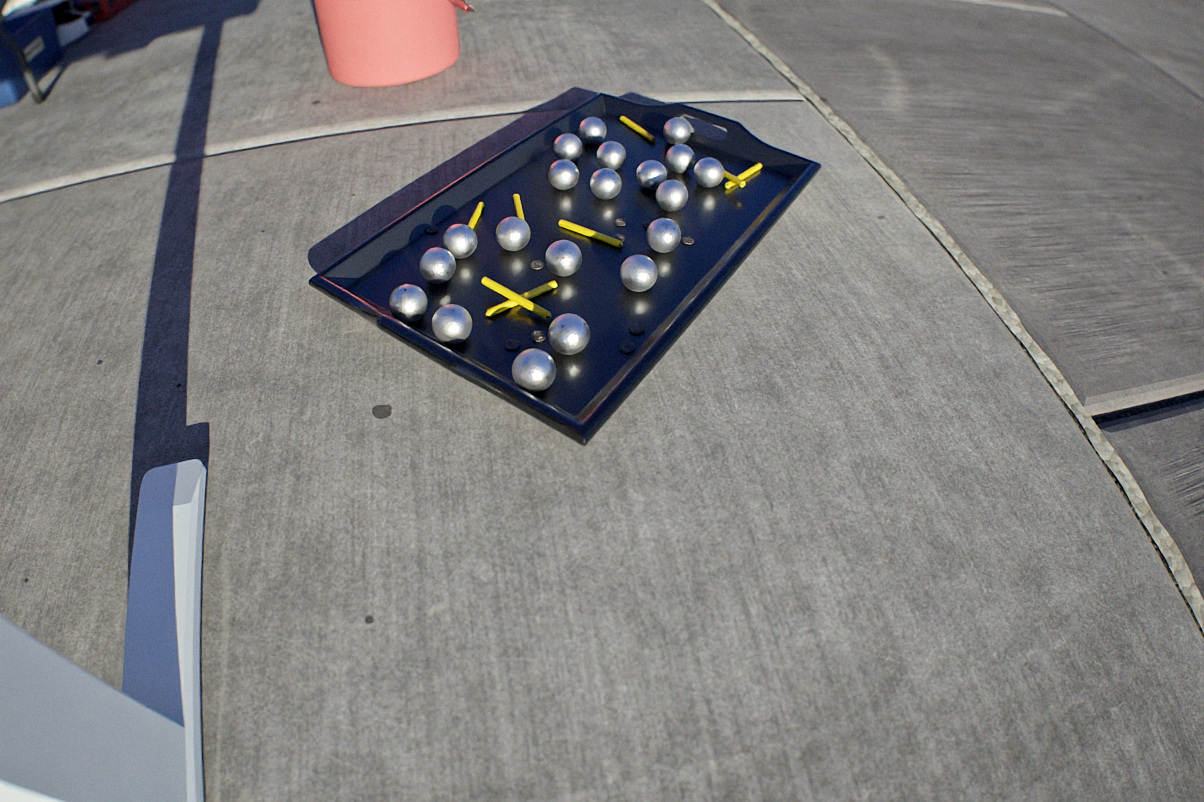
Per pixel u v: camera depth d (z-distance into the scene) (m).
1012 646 0.465
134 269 0.860
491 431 0.647
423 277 0.790
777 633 0.496
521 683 0.480
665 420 0.649
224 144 1.107
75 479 0.615
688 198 0.890
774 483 0.593
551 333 0.677
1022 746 0.407
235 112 1.199
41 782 0.250
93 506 0.592
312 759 0.439
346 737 0.451
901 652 0.475
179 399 0.688
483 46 1.352
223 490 0.606
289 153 1.057
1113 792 0.366
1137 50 1.615
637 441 0.633
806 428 0.635
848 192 0.925
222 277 0.833
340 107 1.171
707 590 0.526
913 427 0.628
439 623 0.515
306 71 1.318
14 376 0.723
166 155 1.100
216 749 0.440
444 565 0.551
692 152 0.913
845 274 0.794
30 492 0.603
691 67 1.246
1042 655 0.455
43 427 0.664
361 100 1.186
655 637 0.501
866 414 0.643
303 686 0.478
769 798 0.410
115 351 0.745
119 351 0.745
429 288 0.776
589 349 0.700
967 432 0.620
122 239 0.916
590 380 0.670
